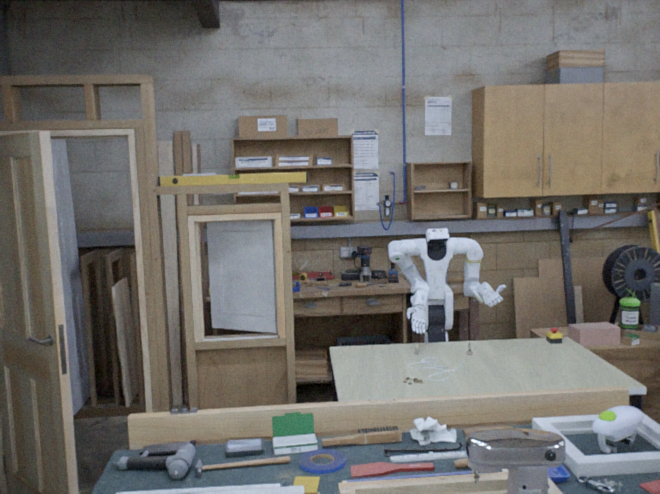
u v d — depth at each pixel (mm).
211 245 3837
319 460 2152
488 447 1604
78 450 4308
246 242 3757
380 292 4752
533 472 1610
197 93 5045
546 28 5214
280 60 5067
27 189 3056
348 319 5315
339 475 2046
